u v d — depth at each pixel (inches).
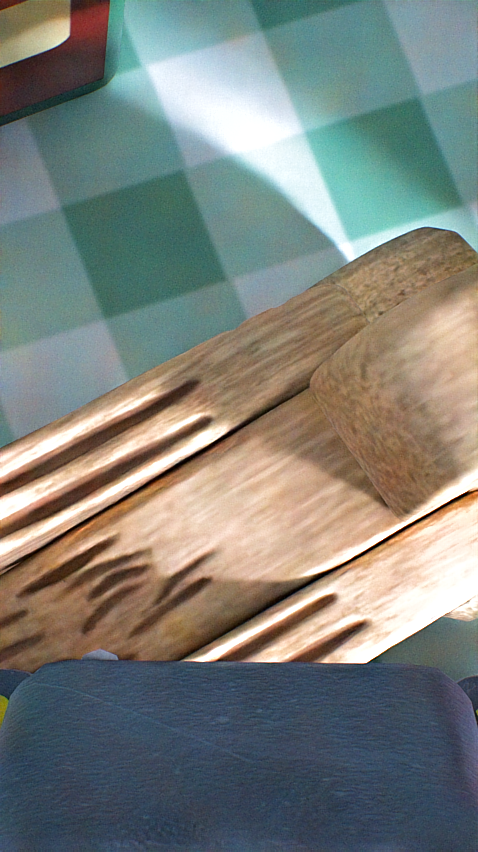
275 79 13.42
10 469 10.24
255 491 10.55
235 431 10.71
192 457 10.75
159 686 4.19
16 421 12.89
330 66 13.46
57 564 10.62
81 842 3.53
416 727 4.00
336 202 13.30
